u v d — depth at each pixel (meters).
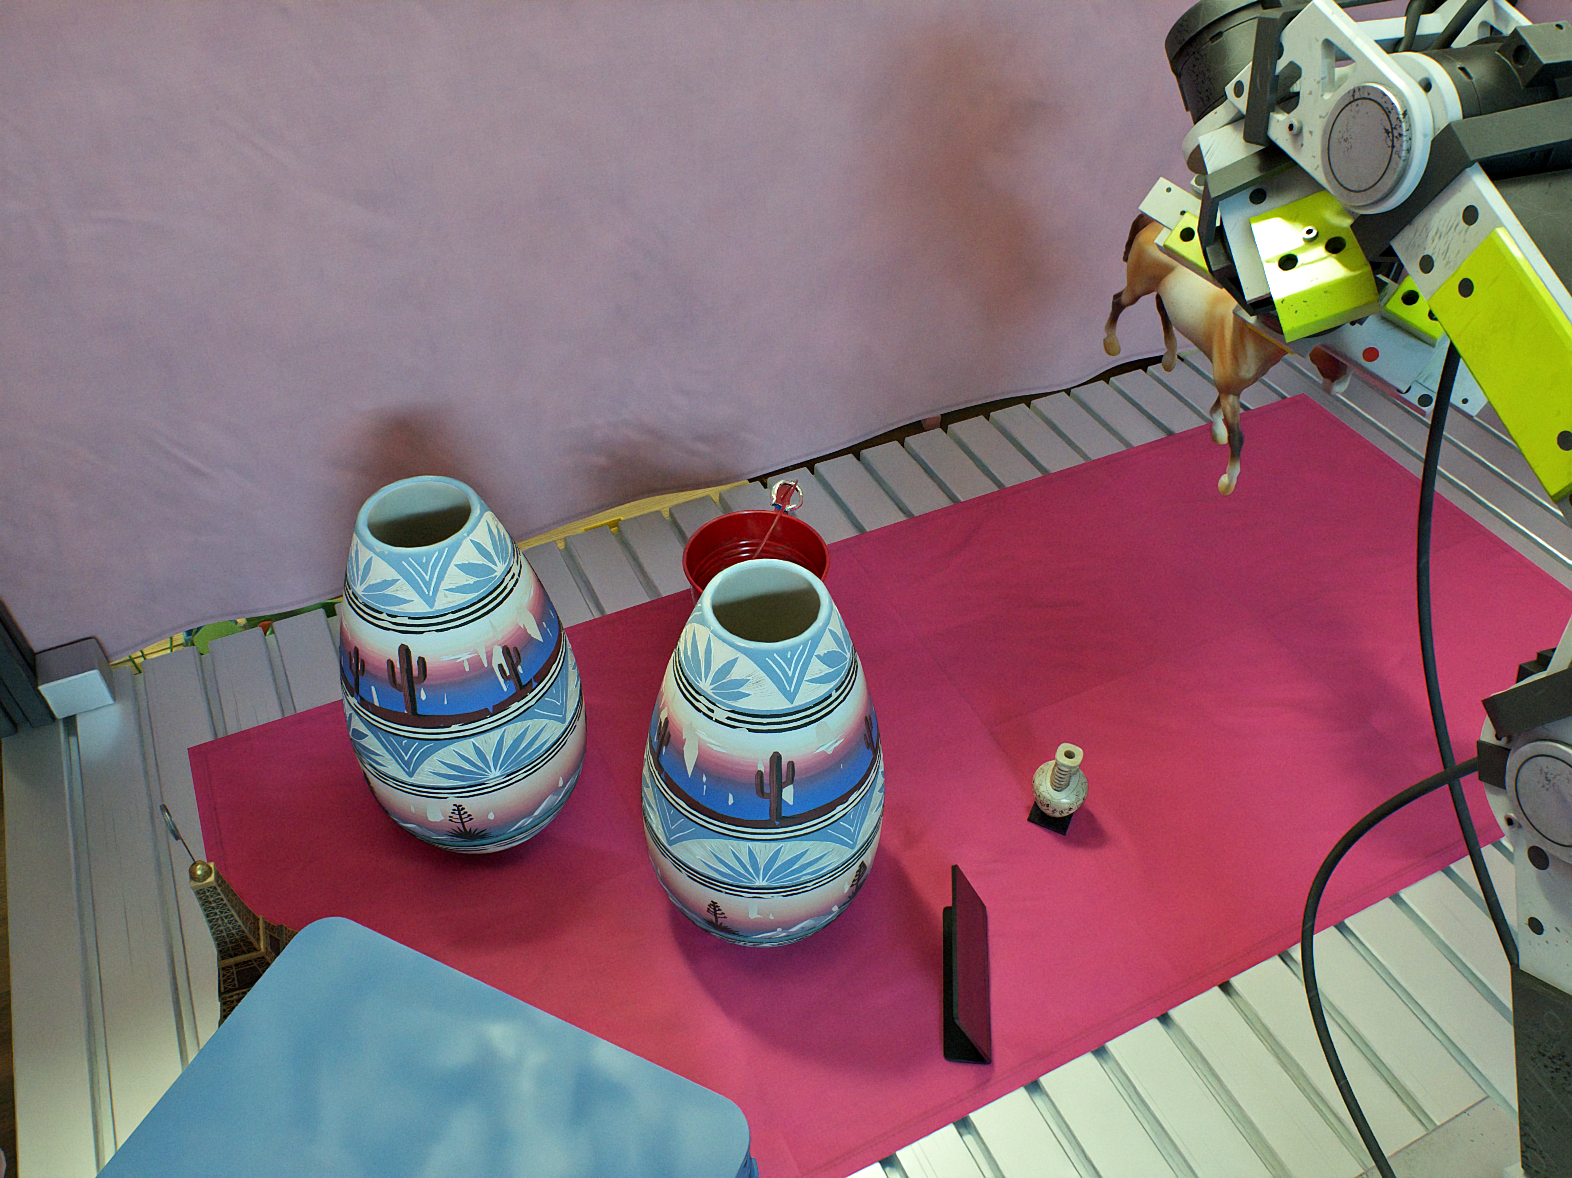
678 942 0.742
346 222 0.773
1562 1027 0.427
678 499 1.659
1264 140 0.473
